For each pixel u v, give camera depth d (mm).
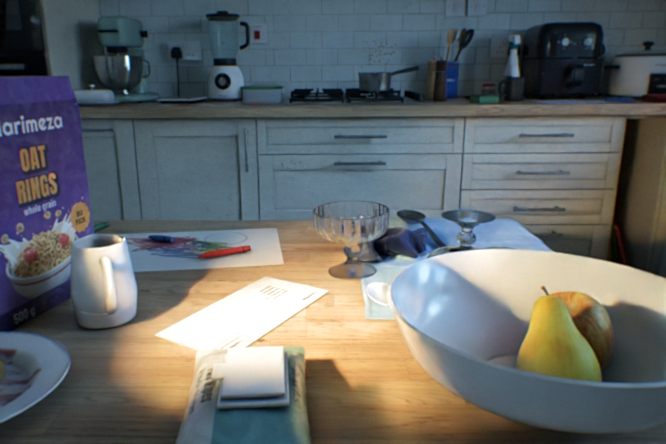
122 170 2220
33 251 691
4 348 594
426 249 953
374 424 489
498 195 2212
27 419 499
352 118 2146
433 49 2618
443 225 1095
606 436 470
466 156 2175
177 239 1021
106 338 649
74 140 749
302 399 470
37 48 2085
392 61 2637
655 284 559
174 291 784
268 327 670
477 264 642
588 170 2186
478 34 2597
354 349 619
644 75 2299
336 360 596
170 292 781
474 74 2644
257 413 430
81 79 2407
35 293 699
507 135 2158
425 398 527
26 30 2069
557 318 490
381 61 2638
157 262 902
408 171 2203
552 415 400
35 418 501
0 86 631
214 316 701
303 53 2637
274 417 428
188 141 2192
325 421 494
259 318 694
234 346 625
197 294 773
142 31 2492
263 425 421
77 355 611
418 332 449
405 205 2240
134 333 661
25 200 673
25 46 2084
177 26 2618
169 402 523
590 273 611
